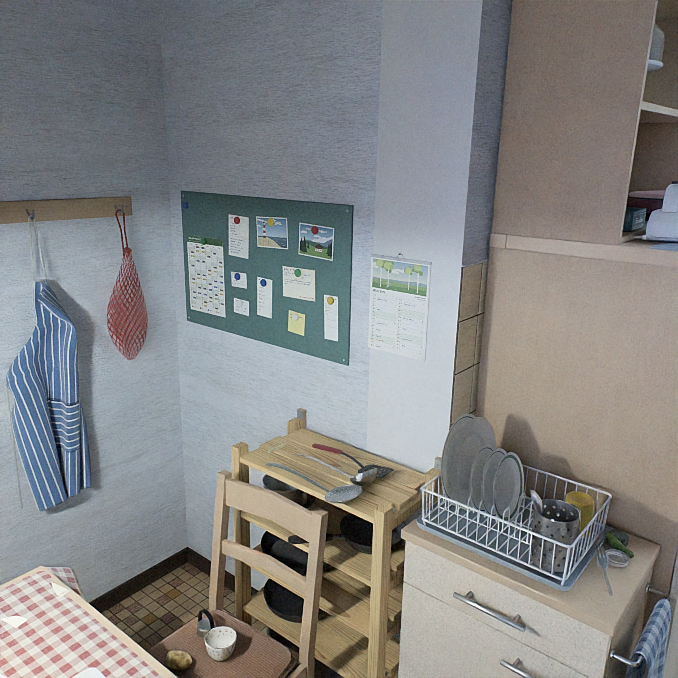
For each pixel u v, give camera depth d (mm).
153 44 2319
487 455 1769
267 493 1871
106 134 2243
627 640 1596
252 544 2613
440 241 1765
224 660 1784
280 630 2066
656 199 1932
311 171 2010
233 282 2343
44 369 2205
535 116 1670
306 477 1873
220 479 1951
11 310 2104
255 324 2313
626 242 1657
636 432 1670
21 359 2112
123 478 2581
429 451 1938
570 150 1631
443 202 1735
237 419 2509
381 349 1971
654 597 1731
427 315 1837
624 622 1514
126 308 2346
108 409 2464
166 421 2697
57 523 2389
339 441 2174
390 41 1739
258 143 2132
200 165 2341
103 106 2216
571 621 1461
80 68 2130
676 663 2002
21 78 1994
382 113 1801
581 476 1791
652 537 1700
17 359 2114
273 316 2244
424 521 1723
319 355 2139
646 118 1904
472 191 1706
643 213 1802
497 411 1918
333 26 1847
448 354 1824
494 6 1607
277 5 1962
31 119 2039
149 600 2686
